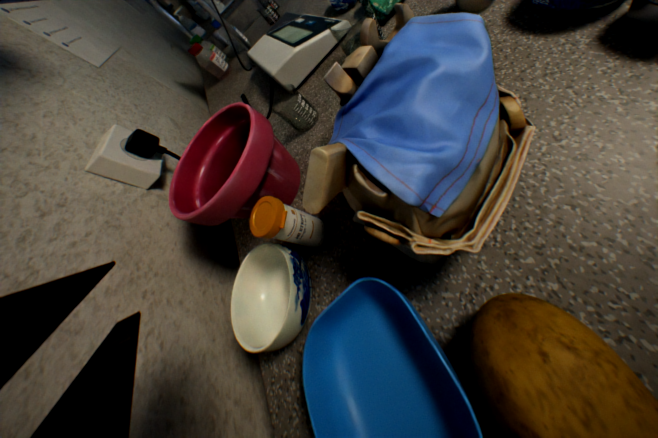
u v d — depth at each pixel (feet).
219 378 0.736
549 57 0.738
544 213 0.547
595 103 0.609
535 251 0.521
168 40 3.821
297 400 0.606
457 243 0.425
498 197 0.465
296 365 0.651
